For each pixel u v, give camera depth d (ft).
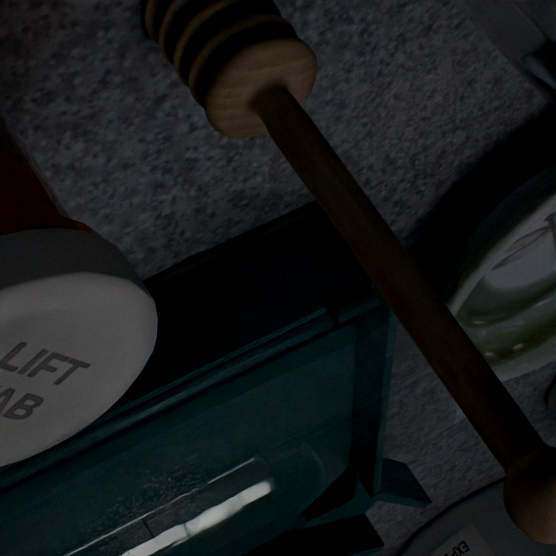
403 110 0.885
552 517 0.507
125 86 0.720
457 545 1.621
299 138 0.622
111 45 0.689
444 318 0.563
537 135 1.012
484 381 0.545
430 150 0.945
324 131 0.855
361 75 0.828
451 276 1.006
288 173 0.871
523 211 0.947
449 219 1.044
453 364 0.551
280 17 0.650
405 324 0.572
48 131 0.715
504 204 0.982
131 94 0.727
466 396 0.545
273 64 0.634
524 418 0.538
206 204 0.849
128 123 0.745
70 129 0.723
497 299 1.142
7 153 0.712
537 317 1.191
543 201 0.941
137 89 0.727
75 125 0.723
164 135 0.771
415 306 0.567
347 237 0.597
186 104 0.759
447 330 0.559
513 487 0.518
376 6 0.781
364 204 0.599
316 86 0.812
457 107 0.918
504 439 0.531
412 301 0.569
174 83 0.739
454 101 0.910
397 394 1.271
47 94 0.692
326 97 0.827
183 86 0.745
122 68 0.707
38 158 0.728
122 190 0.791
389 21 0.800
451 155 0.966
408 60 0.842
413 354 1.216
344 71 0.815
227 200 0.858
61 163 0.742
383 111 0.873
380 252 0.583
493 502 1.642
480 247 0.965
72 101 0.707
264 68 0.633
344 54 0.802
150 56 0.711
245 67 0.627
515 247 1.084
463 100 0.915
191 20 0.647
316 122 0.842
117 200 0.796
